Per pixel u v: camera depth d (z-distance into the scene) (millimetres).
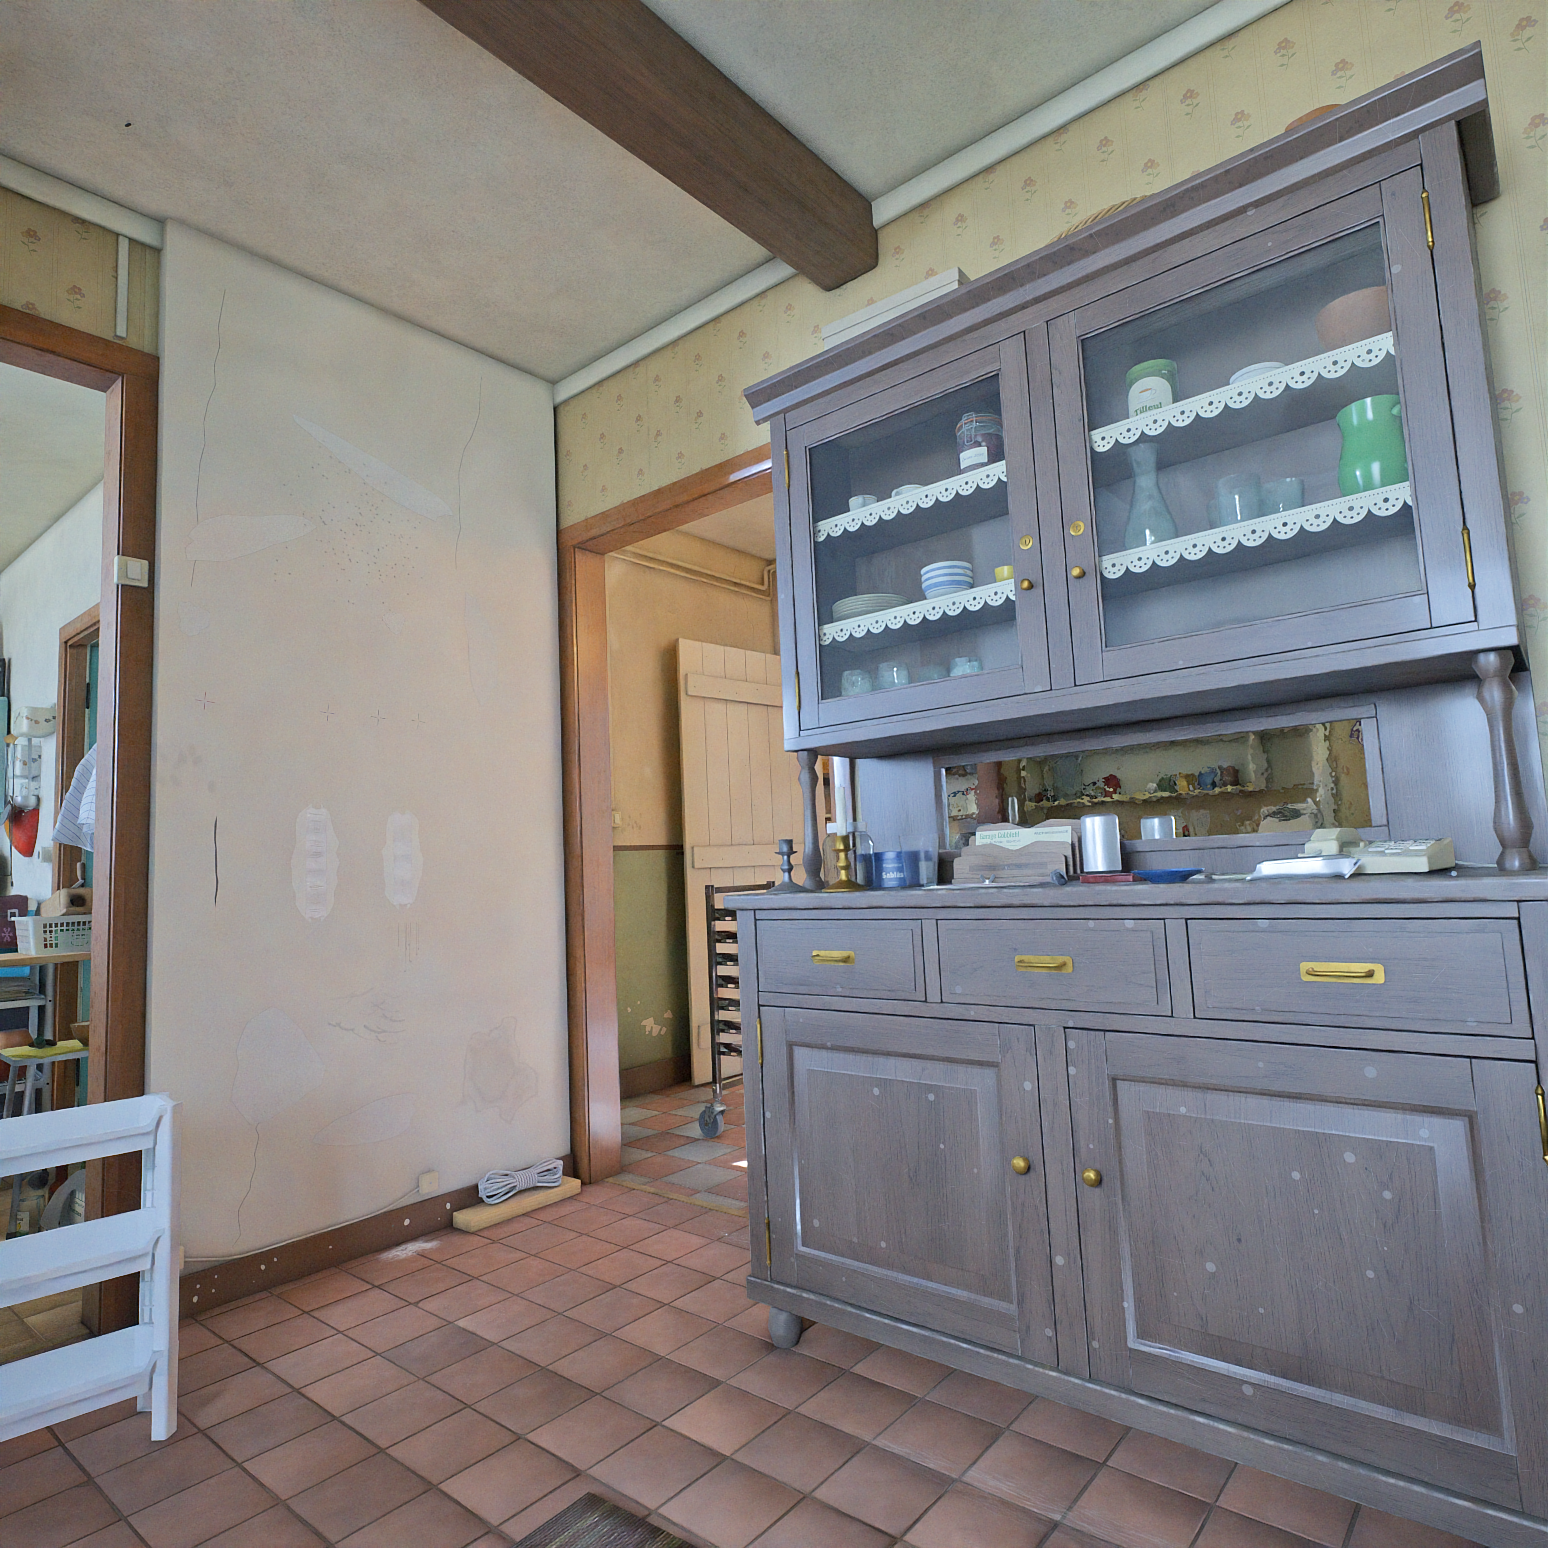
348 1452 1630
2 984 3201
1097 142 2089
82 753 4080
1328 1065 1313
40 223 2226
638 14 1842
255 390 2515
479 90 2054
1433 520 1400
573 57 1781
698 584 4815
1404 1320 1245
